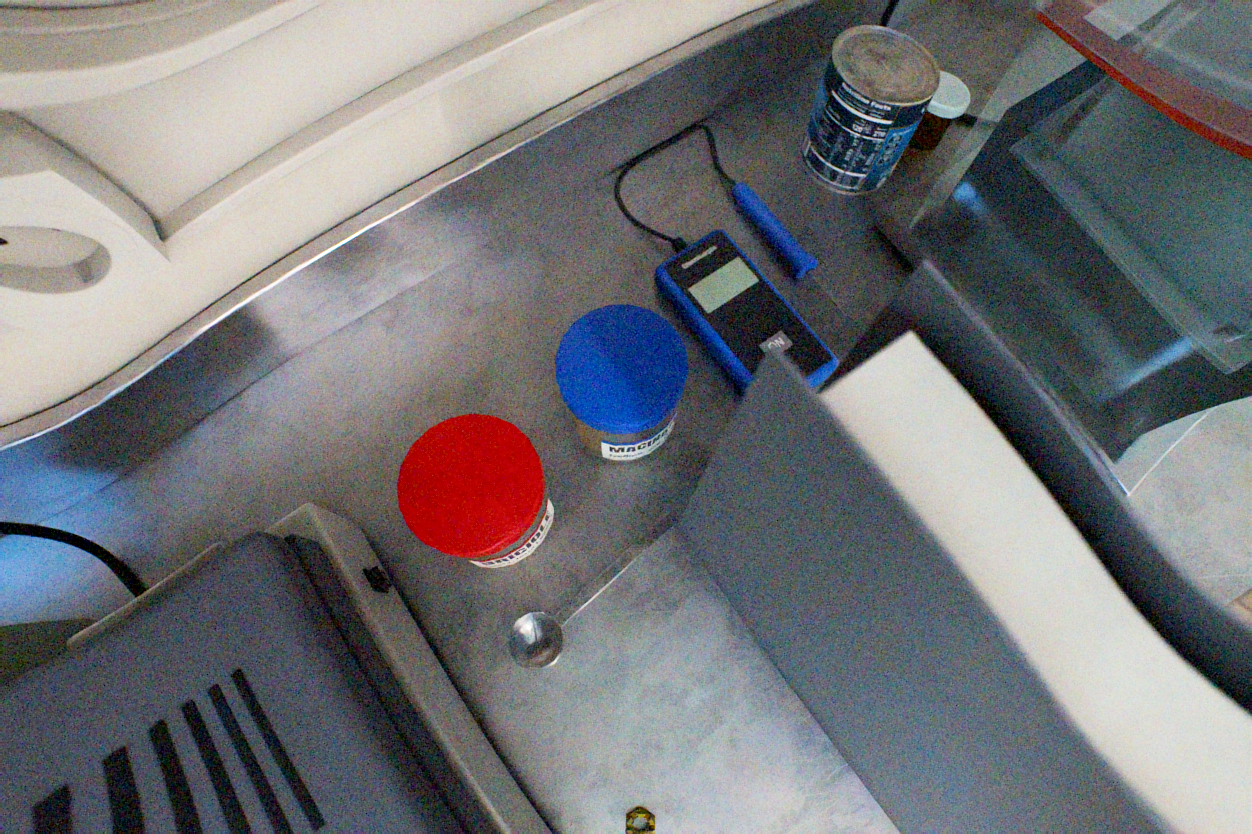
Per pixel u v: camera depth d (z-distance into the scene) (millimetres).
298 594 300
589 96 491
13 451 395
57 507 456
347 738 273
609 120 515
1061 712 145
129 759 266
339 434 492
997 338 177
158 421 456
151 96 283
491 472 381
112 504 467
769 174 581
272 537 312
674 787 418
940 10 669
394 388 505
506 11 377
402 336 520
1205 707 157
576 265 545
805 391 172
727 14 518
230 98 307
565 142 504
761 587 346
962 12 671
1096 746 142
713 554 410
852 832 408
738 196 558
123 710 272
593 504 479
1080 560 169
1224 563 473
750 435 227
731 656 447
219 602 289
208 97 299
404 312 527
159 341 420
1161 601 167
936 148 598
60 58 253
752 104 607
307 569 335
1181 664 160
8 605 443
